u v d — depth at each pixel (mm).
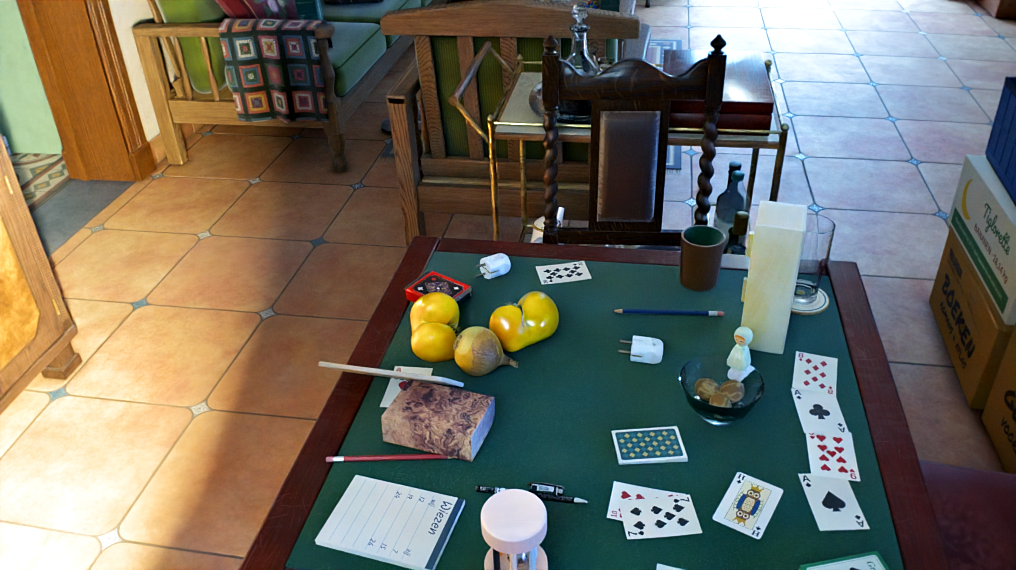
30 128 3710
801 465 1040
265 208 3234
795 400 1139
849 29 4836
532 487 1012
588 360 1227
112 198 3359
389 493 1016
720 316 1307
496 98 2548
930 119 3717
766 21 5012
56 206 3323
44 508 1986
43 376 2400
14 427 2232
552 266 1446
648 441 1075
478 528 976
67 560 1855
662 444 1070
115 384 2371
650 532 961
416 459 1069
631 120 1786
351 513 993
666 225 3008
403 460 1072
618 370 1205
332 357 2435
